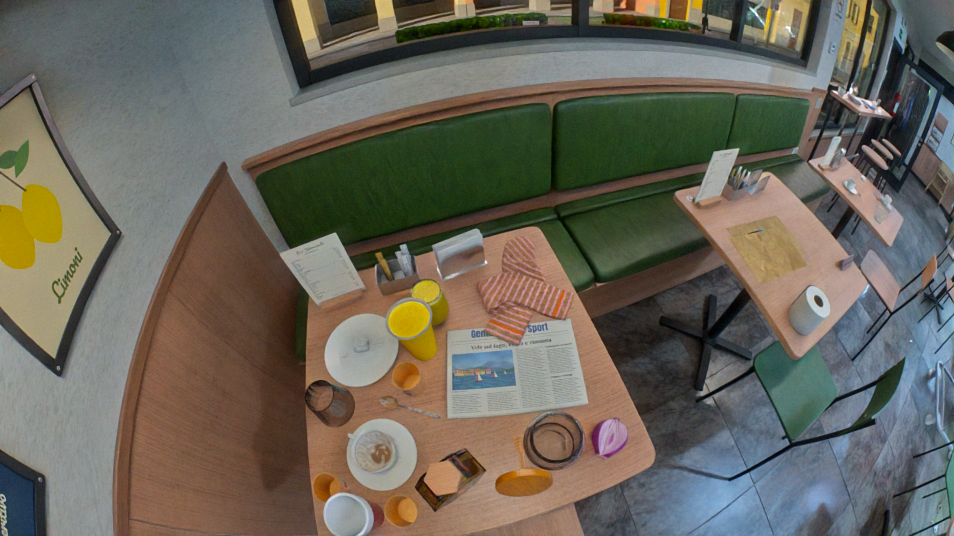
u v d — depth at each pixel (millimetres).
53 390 157
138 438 325
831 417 863
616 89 1164
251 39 704
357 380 653
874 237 1562
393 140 1080
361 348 695
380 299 817
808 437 858
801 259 742
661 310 1521
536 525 640
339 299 804
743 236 839
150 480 301
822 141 1857
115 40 332
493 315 753
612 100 1176
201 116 795
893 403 670
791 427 636
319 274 737
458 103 1037
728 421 1066
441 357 697
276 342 1081
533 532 627
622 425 511
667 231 1275
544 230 1341
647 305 1553
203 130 814
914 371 678
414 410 611
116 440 265
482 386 638
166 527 267
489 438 568
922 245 1292
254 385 846
